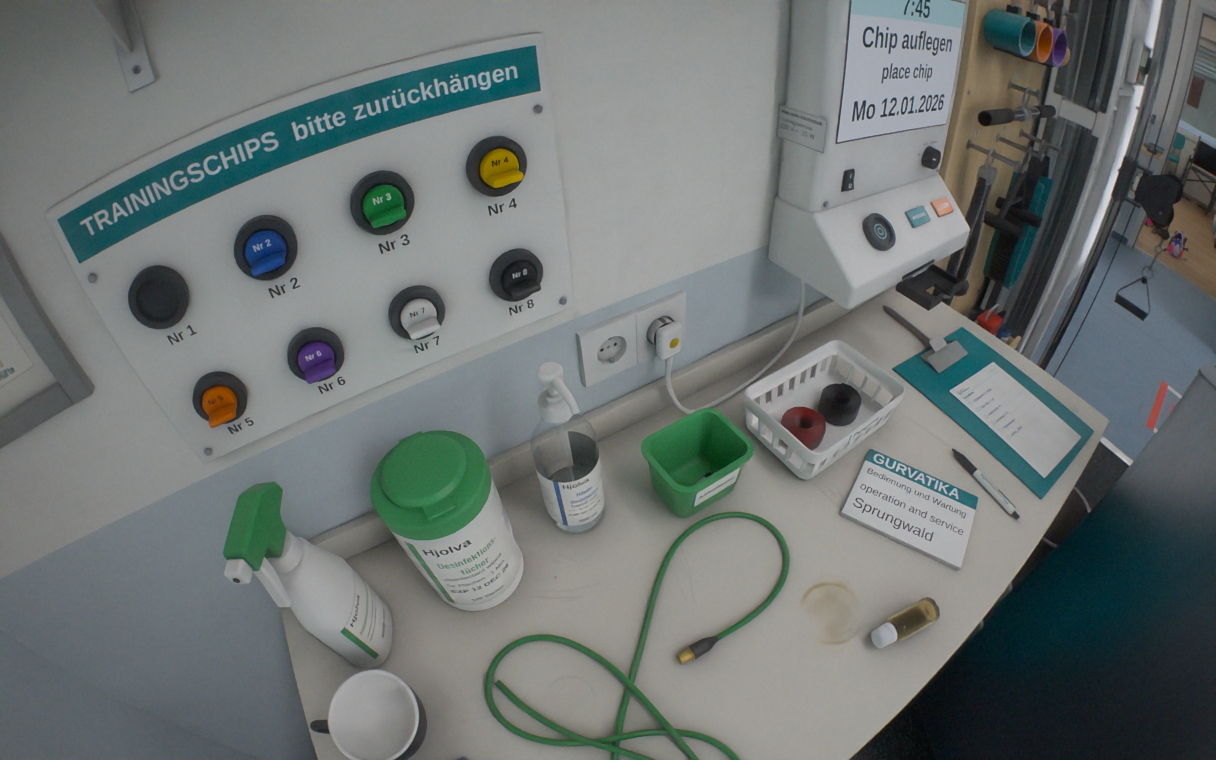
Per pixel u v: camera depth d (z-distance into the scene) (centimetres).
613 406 69.2
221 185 30.2
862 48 47.2
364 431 52.0
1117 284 250.4
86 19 18.6
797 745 40.2
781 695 44.3
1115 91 74.0
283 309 38.3
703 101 50.7
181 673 54.6
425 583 56.1
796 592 52.7
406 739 41.5
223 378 37.2
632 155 50.4
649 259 59.8
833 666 45.8
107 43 20.6
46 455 31.1
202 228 31.0
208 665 56.9
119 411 34.7
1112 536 52.3
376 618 47.9
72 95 20.8
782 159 59.5
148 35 22.3
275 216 33.9
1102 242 117.7
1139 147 94.1
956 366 76.9
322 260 38.1
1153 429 161.2
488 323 50.7
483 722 44.0
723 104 52.2
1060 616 61.2
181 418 37.3
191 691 57.6
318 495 53.0
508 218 45.4
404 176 38.1
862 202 62.5
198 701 59.7
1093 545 56.1
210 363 36.7
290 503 51.4
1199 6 149.7
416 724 38.2
